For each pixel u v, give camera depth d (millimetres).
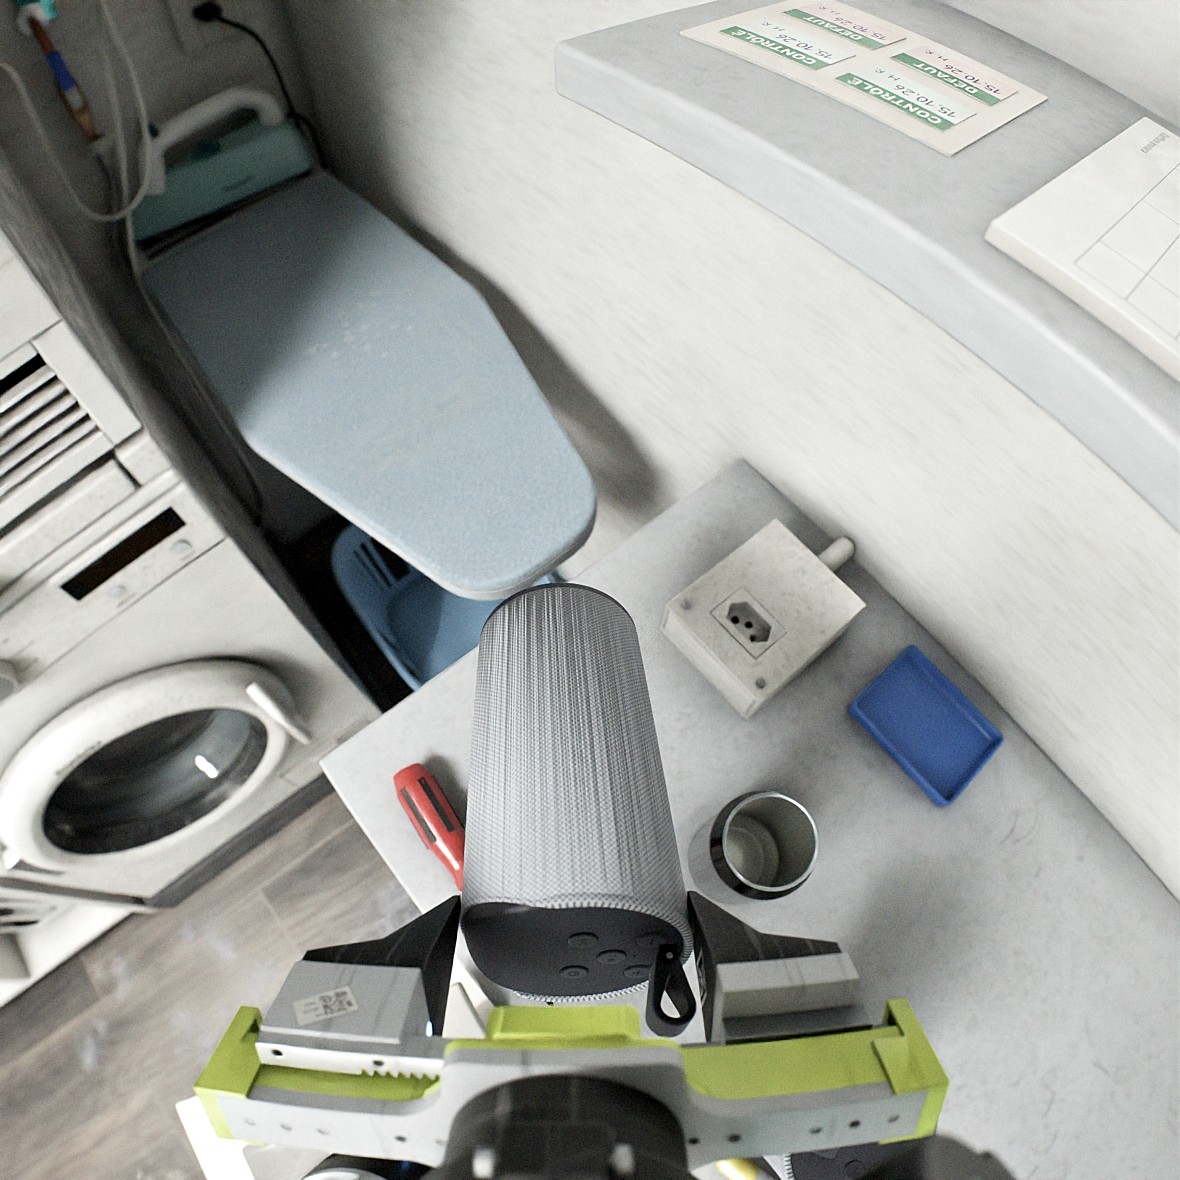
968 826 488
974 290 155
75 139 724
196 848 1178
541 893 208
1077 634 421
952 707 528
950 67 207
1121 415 140
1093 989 425
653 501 850
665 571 590
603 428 838
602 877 211
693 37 212
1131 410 137
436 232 864
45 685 656
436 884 484
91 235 837
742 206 447
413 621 1557
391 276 768
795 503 617
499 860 225
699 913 219
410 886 483
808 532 605
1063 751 492
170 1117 1093
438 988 200
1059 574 409
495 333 719
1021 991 430
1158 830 437
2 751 669
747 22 218
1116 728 430
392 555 1638
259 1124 145
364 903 1297
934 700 531
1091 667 425
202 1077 147
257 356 719
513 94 554
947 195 168
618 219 564
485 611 1564
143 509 602
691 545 601
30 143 687
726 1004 170
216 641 814
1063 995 425
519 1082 136
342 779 518
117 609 657
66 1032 1155
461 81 598
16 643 586
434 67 615
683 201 489
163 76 740
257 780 1043
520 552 603
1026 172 177
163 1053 1150
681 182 477
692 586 532
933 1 247
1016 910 457
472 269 850
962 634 527
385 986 174
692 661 552
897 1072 144
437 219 837
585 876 211
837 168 172
